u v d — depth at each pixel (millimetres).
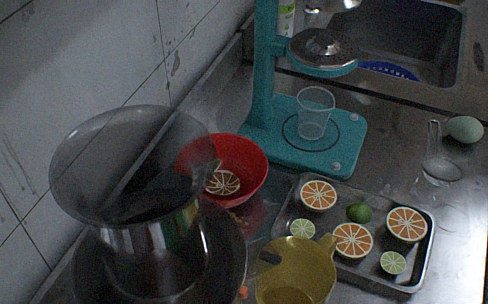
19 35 494
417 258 765
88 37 612
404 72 1381
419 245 784
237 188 847
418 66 1552
